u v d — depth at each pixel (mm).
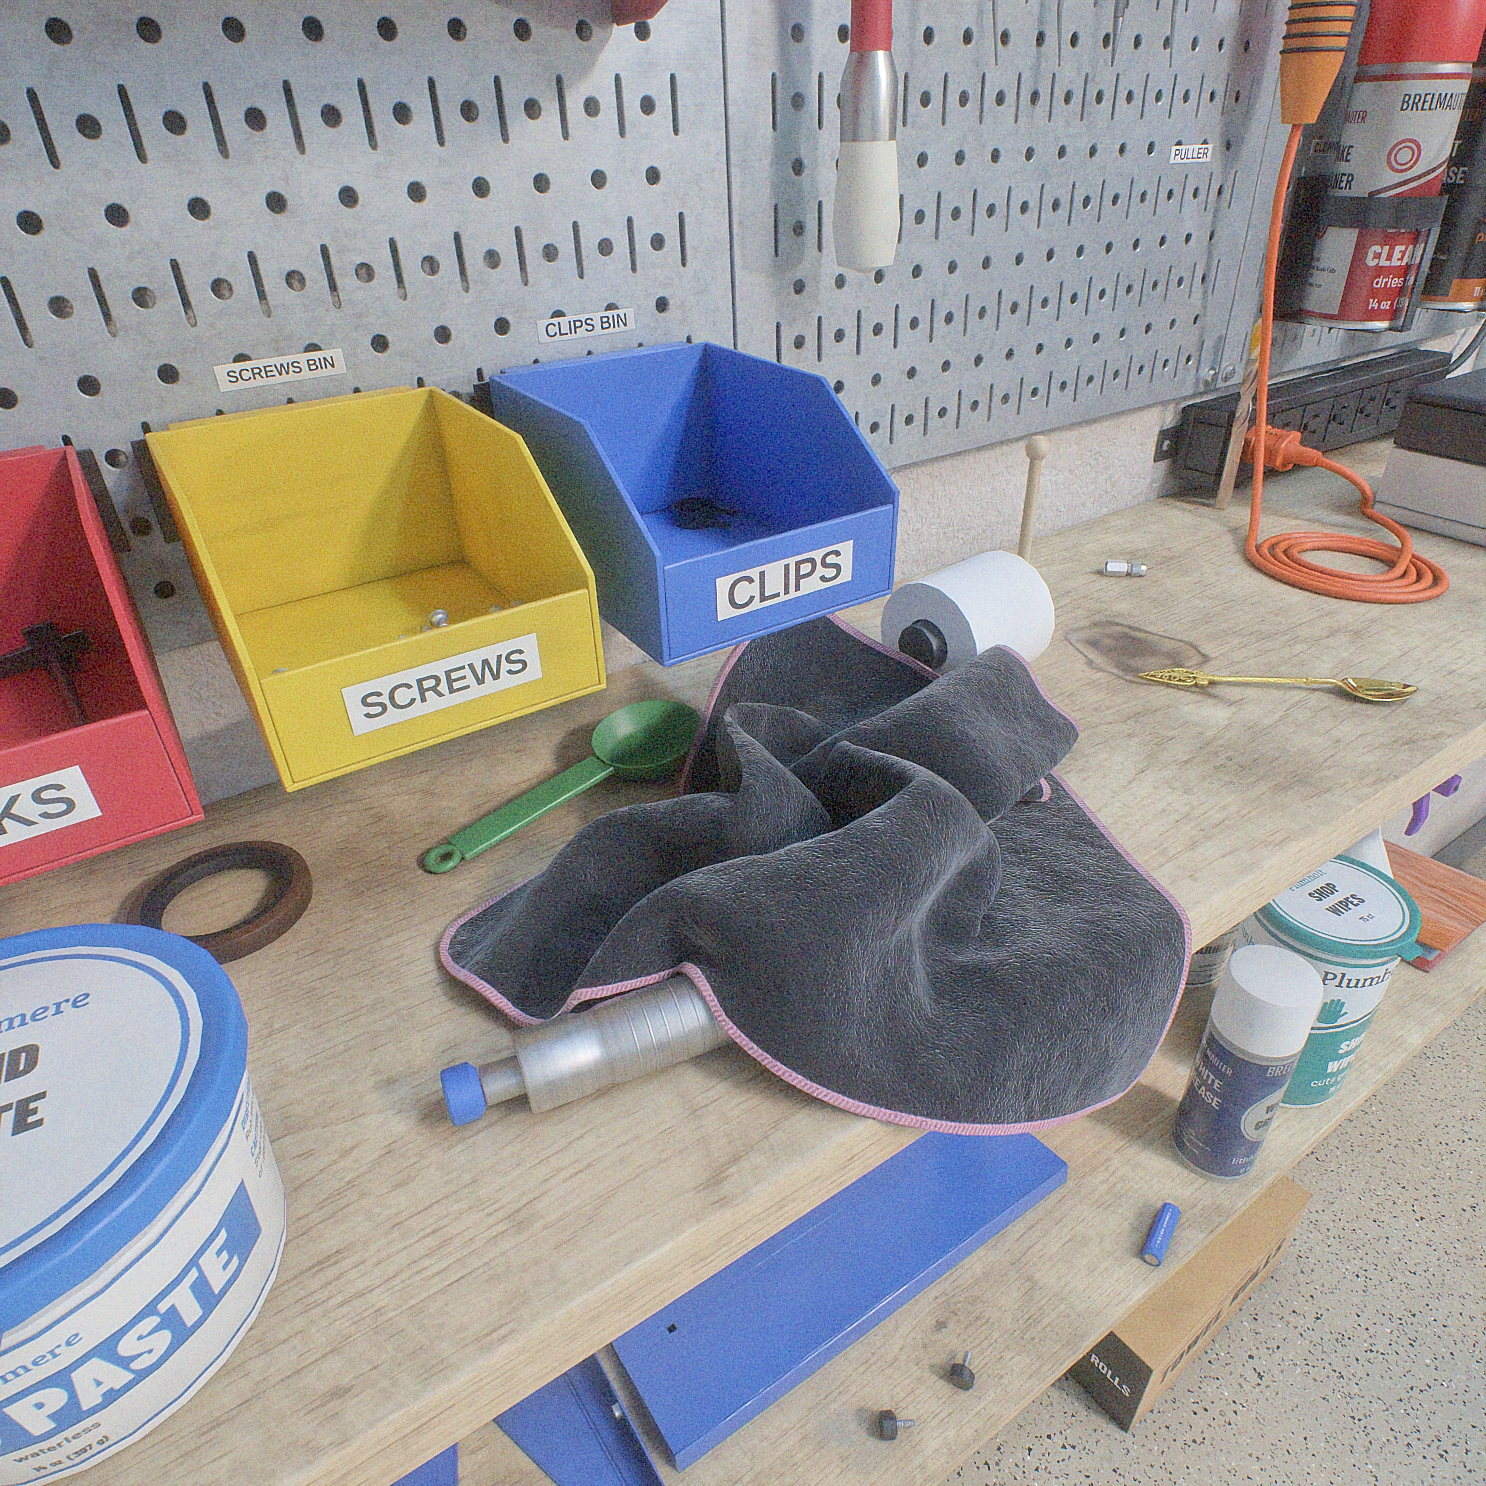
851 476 381
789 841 356
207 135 319
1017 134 499
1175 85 545
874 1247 715
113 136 306
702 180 419
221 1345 226
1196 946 369
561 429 347
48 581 337
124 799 257
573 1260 251
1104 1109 826
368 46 333
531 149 376
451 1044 313
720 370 433
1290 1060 689
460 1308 241
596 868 357
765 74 414
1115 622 555
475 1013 324
